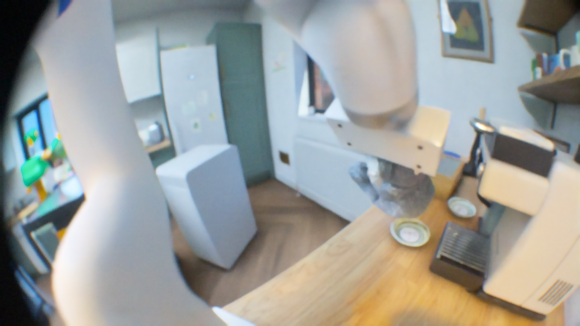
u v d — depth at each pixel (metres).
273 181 2.615
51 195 0.297
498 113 0.624
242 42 1.723
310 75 1.787
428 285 0.270
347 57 0.096
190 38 1.681
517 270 0.146
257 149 2.364
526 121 0.505
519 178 0.139
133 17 0.989
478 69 0.623
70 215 0.302
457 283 0.247
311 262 0.354
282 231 1.700
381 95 0.118
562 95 0.177
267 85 2.123
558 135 0.293
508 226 0.203
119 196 0.072
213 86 1.664
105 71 0.069
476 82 0.661
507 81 0.522
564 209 0.084
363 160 1.326
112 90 0.081
